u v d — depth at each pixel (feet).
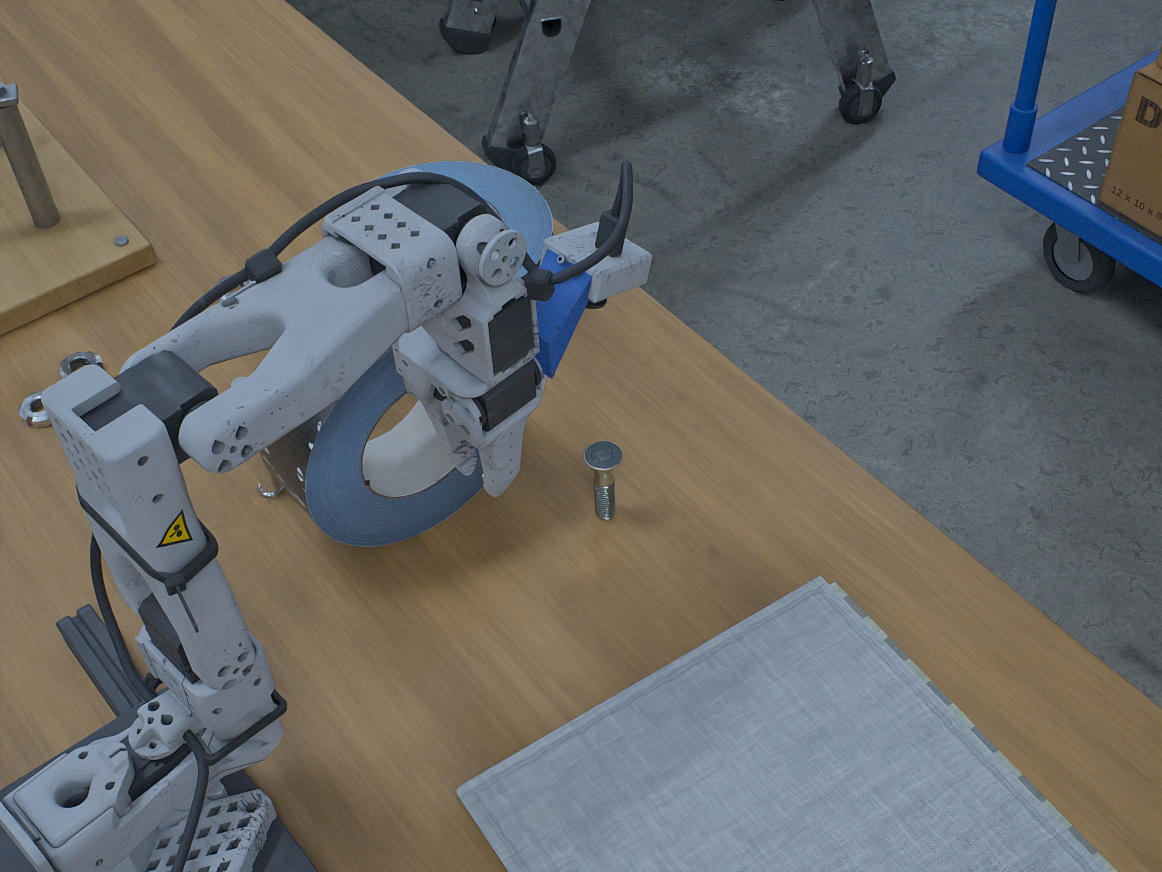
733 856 2.234
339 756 2.386
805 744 2.362
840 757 2.344
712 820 2.276
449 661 2.505
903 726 2.378
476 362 2.016
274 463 2.489
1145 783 2.302
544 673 2.481
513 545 2.673
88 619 2.510
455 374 2.065
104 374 1.720
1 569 2.677
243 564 2.665
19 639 2.568
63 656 2.540
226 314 1.814
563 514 2.719
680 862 2.231
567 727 2.400
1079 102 7.443
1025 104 6.980
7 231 3.258
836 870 2.213
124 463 1.637
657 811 2.290
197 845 2.135
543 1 7.507
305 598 2.607
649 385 2.941
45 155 3.449
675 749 2.364
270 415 1.724
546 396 2.930
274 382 1.726
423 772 2.360
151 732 2.052
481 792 2.324
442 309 1.909
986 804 2.279
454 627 2.553
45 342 3.091
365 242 1.853
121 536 1.796
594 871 2.225
